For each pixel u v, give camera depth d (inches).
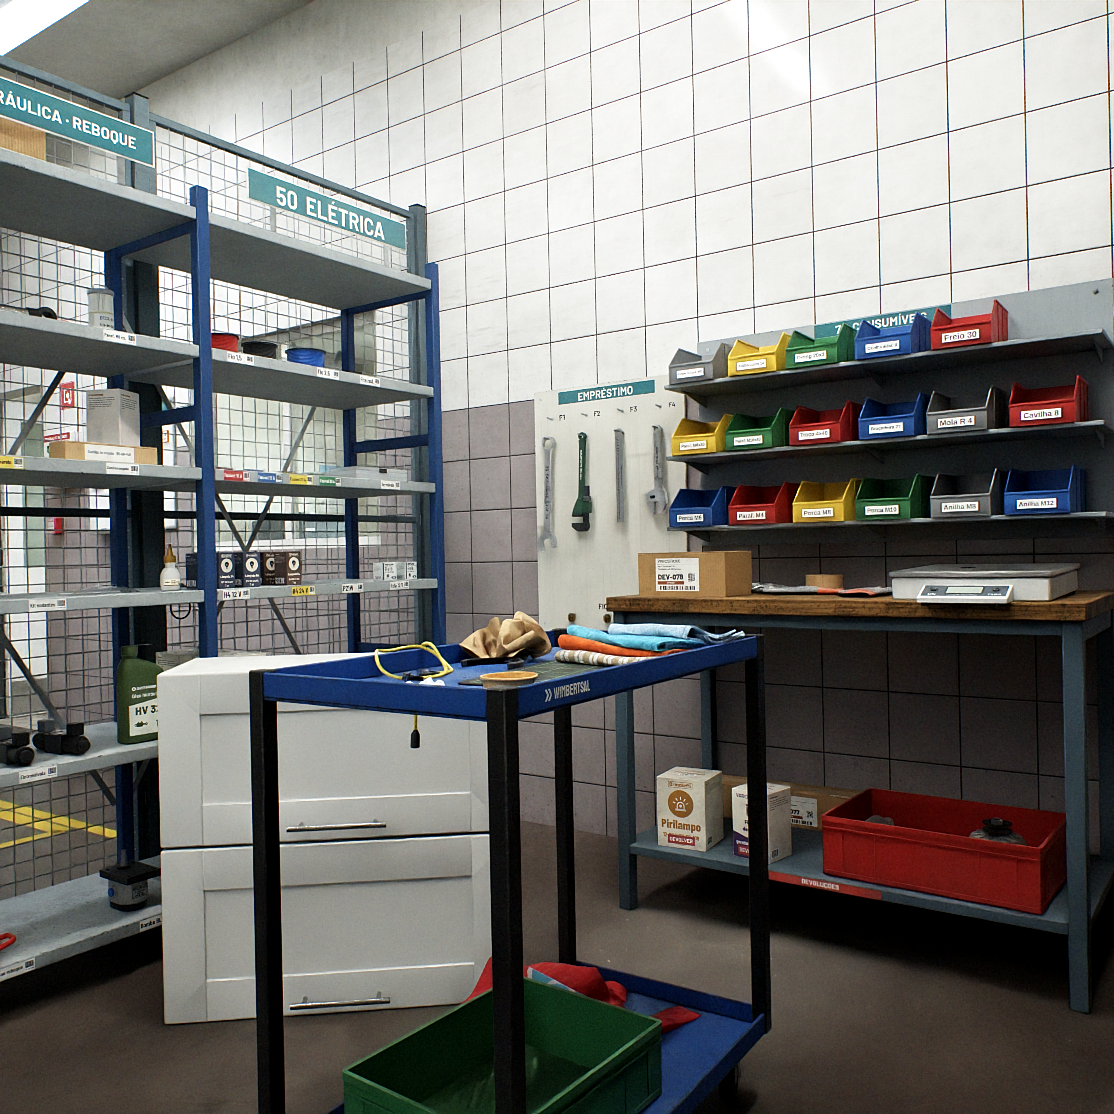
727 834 112.63
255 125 180.91
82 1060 79.11
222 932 85.38
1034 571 85.00
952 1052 77.51
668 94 131.17
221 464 314.40
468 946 87.68
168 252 112.65
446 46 153.73
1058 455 104.07
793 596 102.82
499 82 147.73
